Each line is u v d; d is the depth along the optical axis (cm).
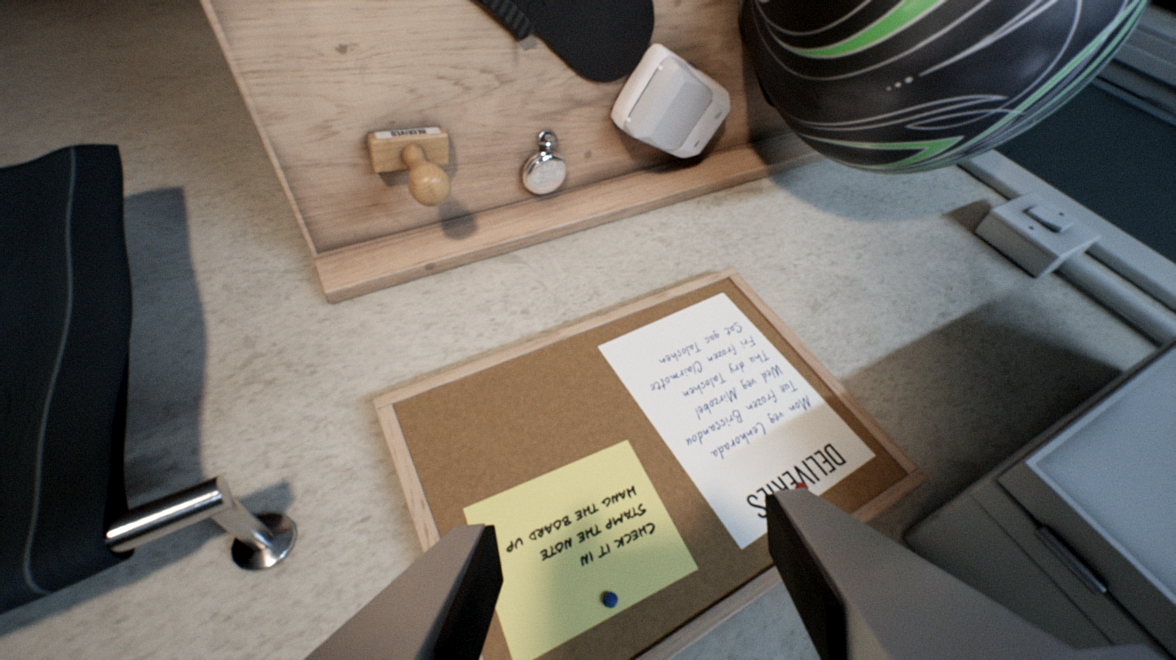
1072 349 53.7
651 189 60.0
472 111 45.7
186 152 58.1
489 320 48.0
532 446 39.3
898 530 39.7
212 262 48.8
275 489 36.8
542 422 40.6
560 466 38.6
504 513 35.9
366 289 47.7
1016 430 46.6
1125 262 61.4
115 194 40.7
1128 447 30.8
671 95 49.6
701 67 55.0
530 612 32.4
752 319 49.7
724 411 42.9
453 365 44.6
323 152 41.9
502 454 38.7
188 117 62.1
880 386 48.1
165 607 31.8
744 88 60.3
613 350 45.6
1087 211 67.2
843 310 53.7
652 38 49.6
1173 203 119.9
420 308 48.1
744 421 42.5
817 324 52.1
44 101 61.1
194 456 37.6
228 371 42.0
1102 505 28.3
